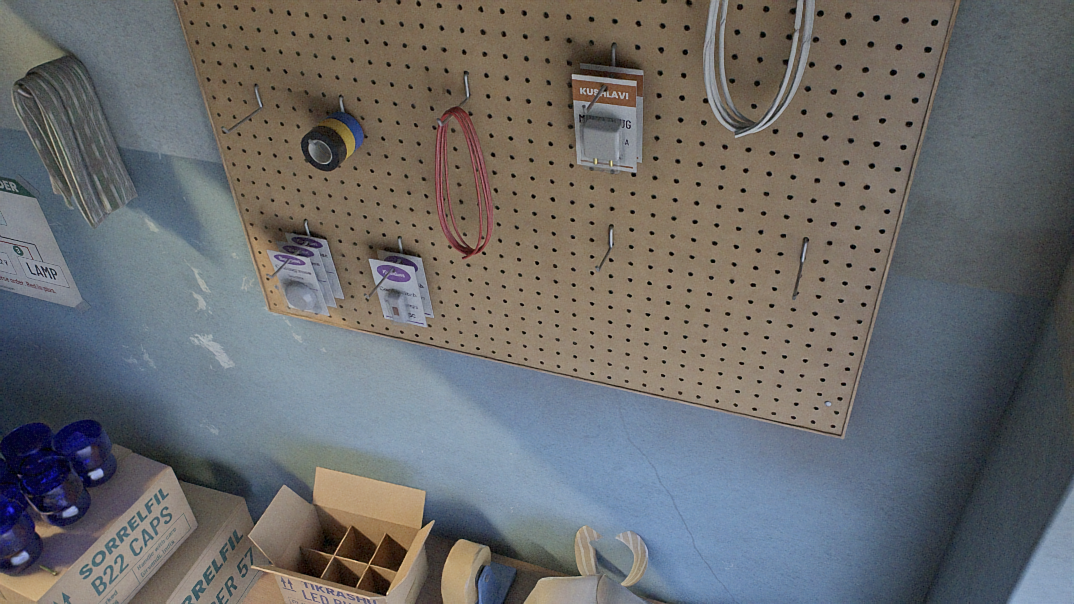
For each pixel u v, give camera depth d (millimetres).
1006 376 1008
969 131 854
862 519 1234
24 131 1367
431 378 1383
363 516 1522
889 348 1042
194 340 1555
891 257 936
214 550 1626
